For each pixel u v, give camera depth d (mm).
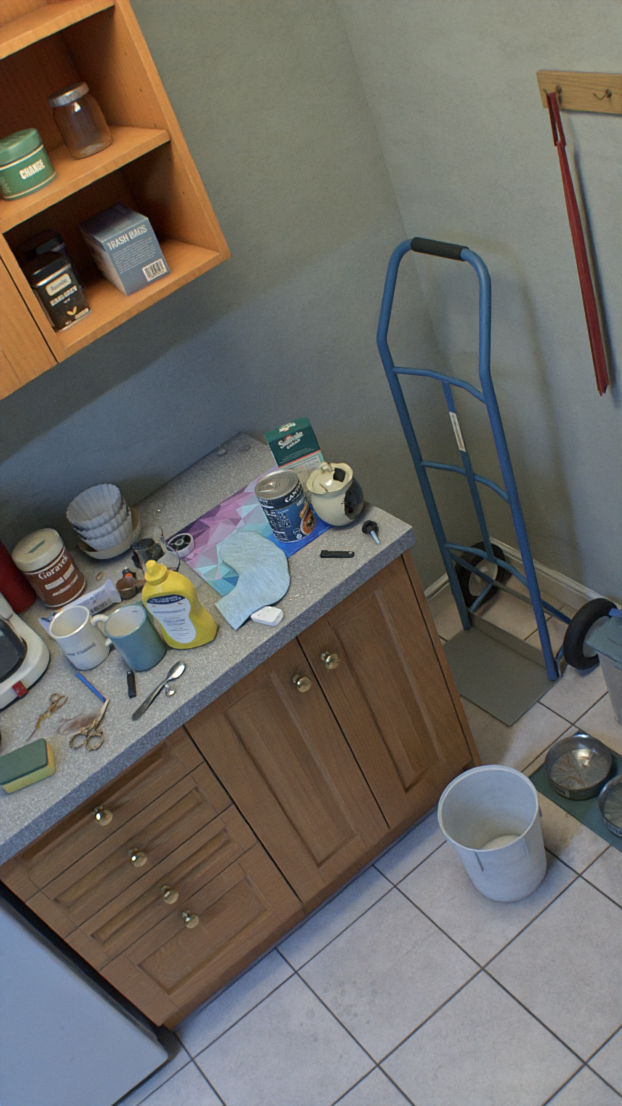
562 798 2340
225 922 2037
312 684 1896
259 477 2097
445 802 2143
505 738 2529
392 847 2393
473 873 2132
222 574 1891
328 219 2176
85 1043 1913
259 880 2044
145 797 1758
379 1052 2016
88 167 1537
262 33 1898
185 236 1776
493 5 1644
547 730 2505
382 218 2261
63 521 2093
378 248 2290
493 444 2615
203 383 2162
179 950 1987
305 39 1958
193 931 1991
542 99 1682
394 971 2147
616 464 2229
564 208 1842
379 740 2089
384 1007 2089
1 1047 1777
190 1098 2057
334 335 2319
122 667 1785
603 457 2253
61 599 1961
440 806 2125
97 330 1624
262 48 1912
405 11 1825
